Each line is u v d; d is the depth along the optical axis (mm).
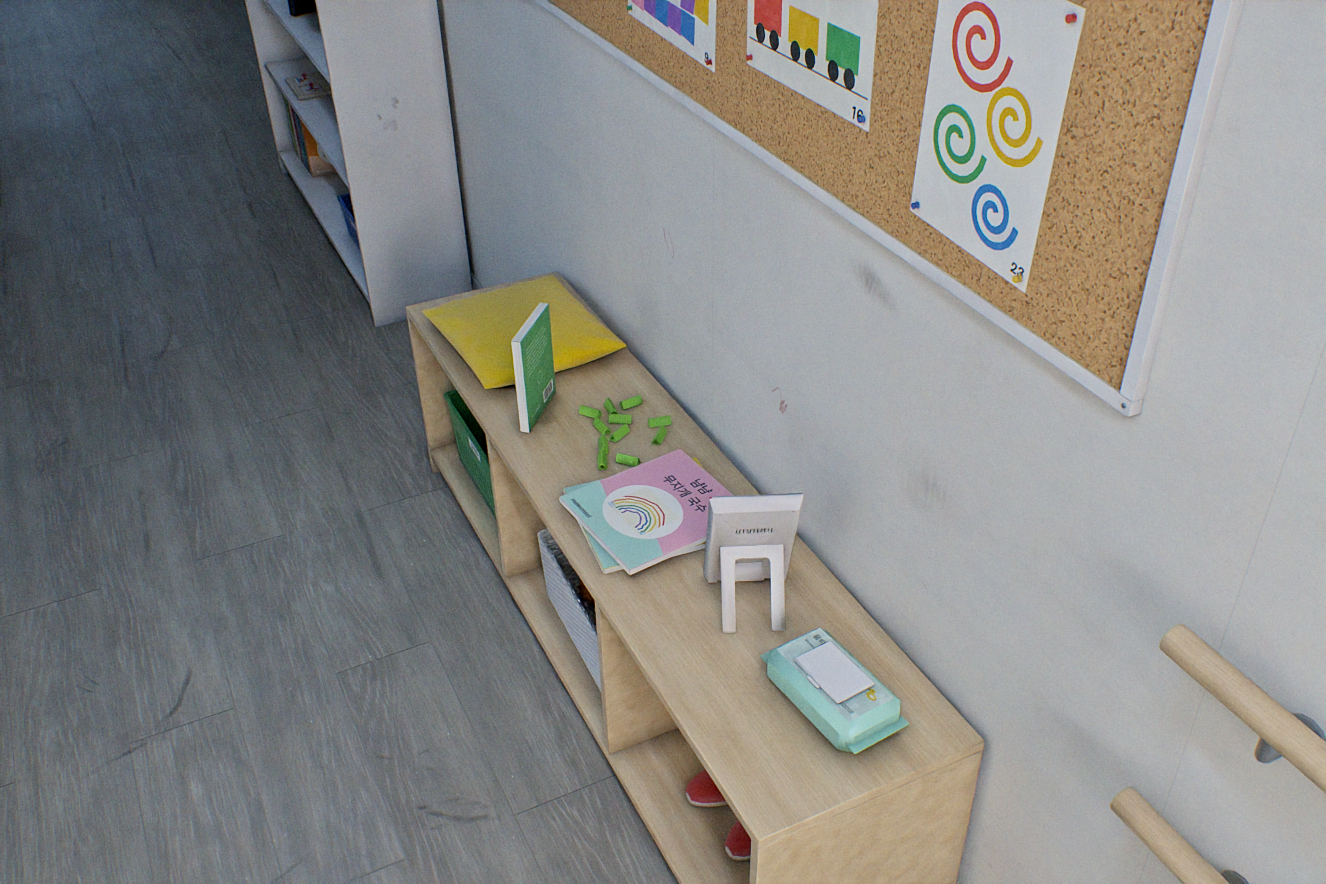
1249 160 1025
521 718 2238
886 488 1713
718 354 2101
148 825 2060
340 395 3112
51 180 4226
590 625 2117
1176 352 1157
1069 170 1202
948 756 1611
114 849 2023
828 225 1660
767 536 1755
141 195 4115
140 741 2207
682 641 1788
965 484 1534
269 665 2355
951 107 1335
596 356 2387
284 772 2146
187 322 3422
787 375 1890
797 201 1717
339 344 3315
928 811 1663
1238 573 1163
